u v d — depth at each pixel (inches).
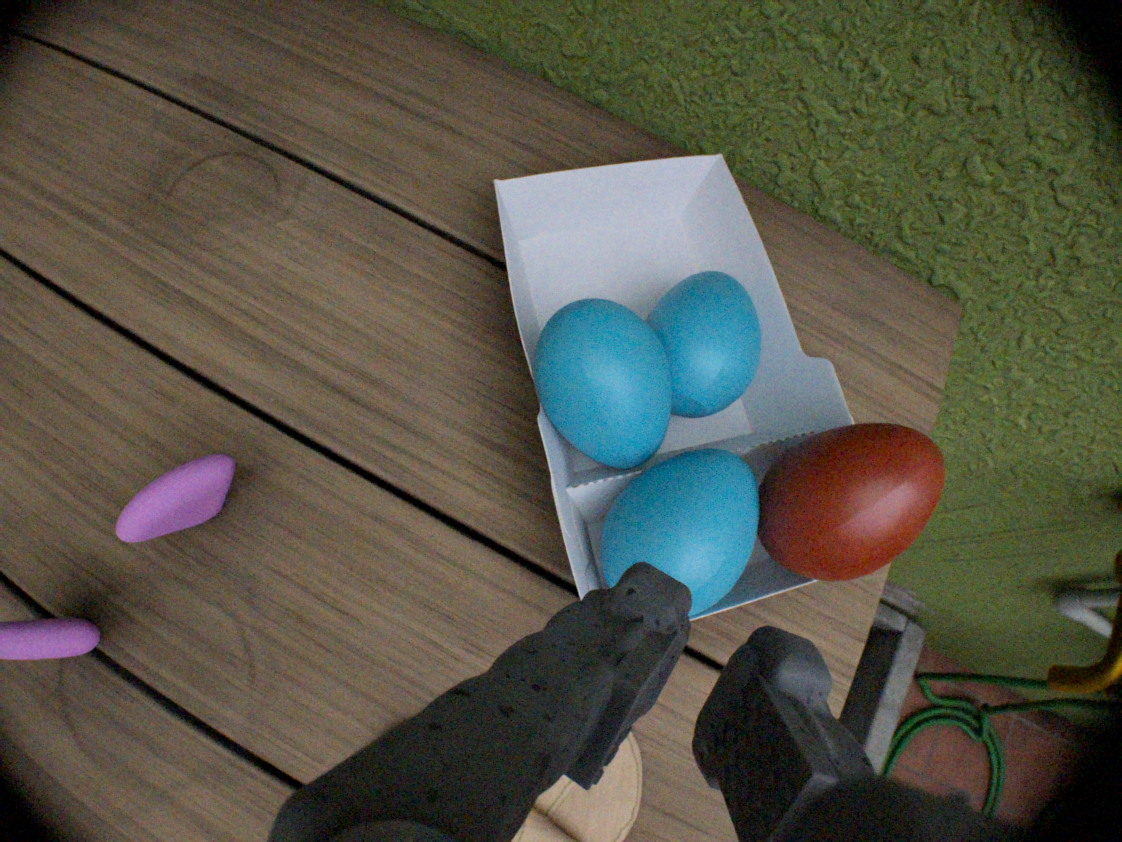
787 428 11.14
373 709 9.73
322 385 11.25
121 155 12.22
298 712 9.56
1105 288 11.40
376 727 9.65
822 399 10.44
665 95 13.48
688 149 14.60
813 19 10.20
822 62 10.86
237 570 10.11
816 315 12.98
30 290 11.09
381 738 2.43
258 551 10.25
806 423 10.75
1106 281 11.24
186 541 10.14
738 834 3.65
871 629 41.94
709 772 4.43
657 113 14.07
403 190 12.69
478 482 11.05
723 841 9.68
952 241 12.85
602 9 12.21
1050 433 16.46
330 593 10.19
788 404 11.09
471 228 12.60
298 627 9.96
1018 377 15.31
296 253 11.99
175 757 9.06
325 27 13.86
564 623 4.08
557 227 12.61
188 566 10.02
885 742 36.08
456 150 13.15
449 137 13.24
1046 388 15.04
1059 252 11.43
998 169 10.73
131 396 10.75
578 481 10.06
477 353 11.80
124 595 9.72
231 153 12.52
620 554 8.78
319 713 9.60
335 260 12.04
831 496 8.06
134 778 8.85
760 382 11.66
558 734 2.94
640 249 12.91
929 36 9.32
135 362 10.95
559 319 9.34
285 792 9.14
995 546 24.55
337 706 9.67
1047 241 11.40
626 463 9.76
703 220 12.63
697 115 13.55
